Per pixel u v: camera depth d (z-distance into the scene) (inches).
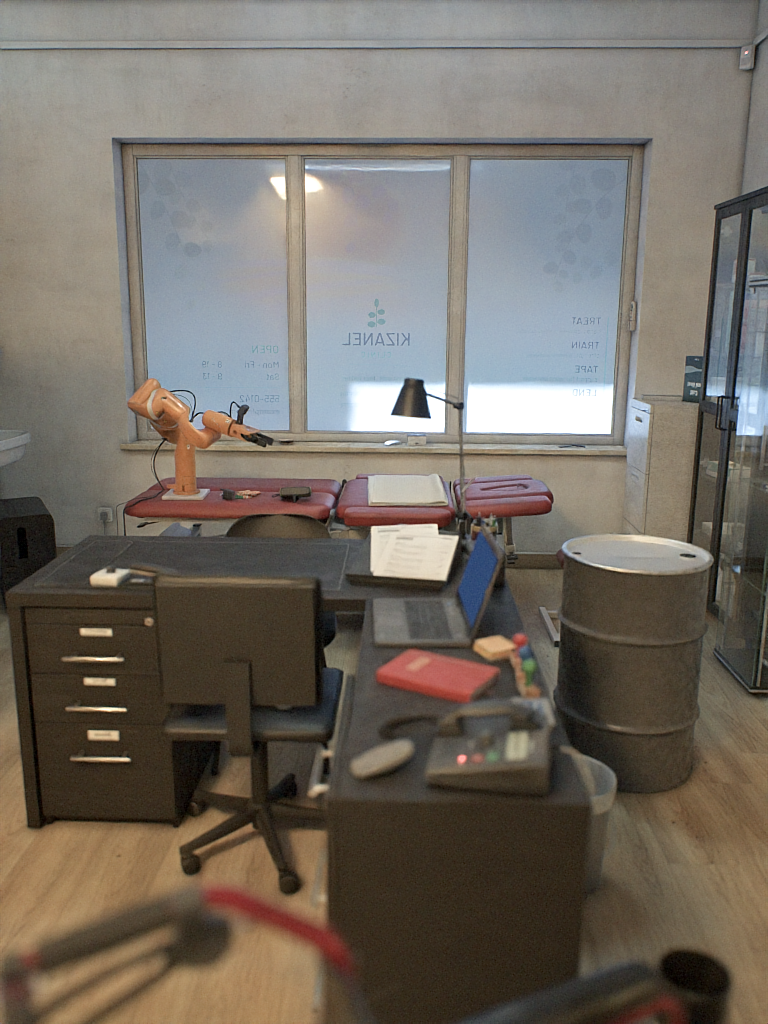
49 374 201.07
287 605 81.14
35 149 190.25
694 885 91.54
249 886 90.88
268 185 197.65
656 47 181.28
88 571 101.12
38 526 173.04
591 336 202.71
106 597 93.79
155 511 155.06
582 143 192.05
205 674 83.64
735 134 184.97
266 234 200.03
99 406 202.34
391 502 154.61
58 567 102.64
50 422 203.55
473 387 206.20
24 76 187.02
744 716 130.66
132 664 96.01
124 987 77.07
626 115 184.85
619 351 202.38
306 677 83.37
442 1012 57.58
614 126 185.41
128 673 96.26
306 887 90.79
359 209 198.16
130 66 185.90
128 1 183.10
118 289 196.31
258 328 204.79
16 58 186.28
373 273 201.18
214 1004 75.25
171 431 158.47
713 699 136.44
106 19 184.01
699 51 181.66
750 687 137.02
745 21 180.12
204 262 201.86
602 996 38.07
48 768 99.18
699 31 180.82
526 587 192.57
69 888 90.34
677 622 104.94
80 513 208.20
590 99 184.39
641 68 182.74
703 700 136.06
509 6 180.95
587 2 180.31
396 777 56.84
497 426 208.06
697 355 195.37
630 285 198.92
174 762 99.10
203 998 75.90
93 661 96.08
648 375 196.69
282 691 83.92
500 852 54.81
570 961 56.40
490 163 195.07
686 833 100.81
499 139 188.44
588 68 183.07
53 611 94.93
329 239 199.82
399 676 70.64
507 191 196.27
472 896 55.57
